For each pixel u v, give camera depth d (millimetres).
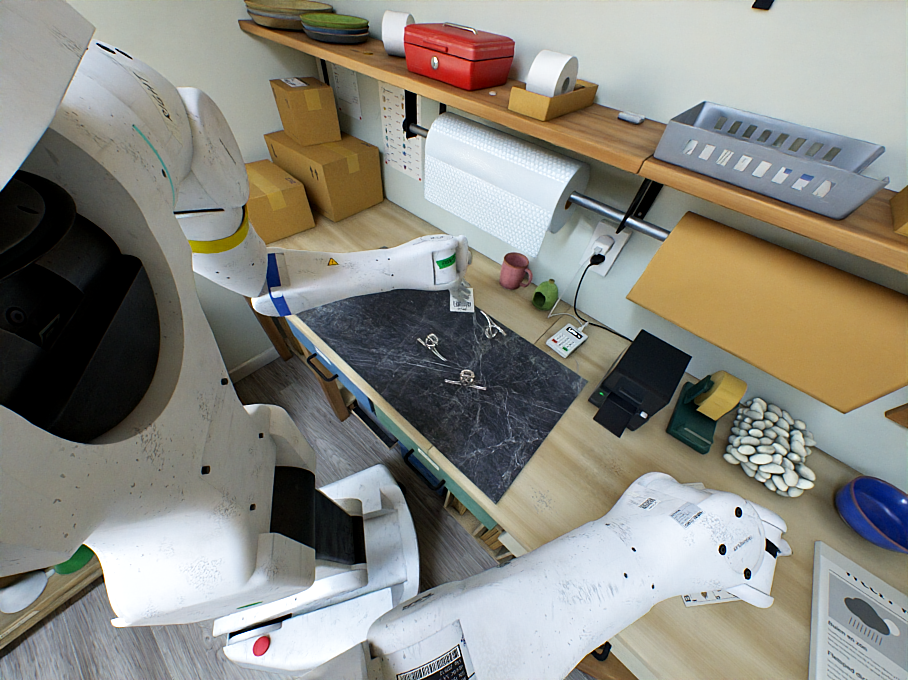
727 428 770
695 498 317
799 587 573
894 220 410
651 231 618
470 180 767
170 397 182
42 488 105
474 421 725
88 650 1064
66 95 150
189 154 243
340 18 913
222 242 346
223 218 313
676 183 469
